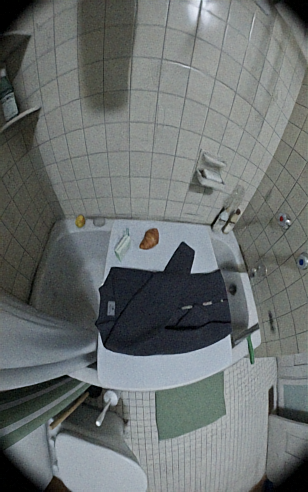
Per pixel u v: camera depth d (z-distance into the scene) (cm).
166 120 34.7
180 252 60.9
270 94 15.6
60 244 58.9
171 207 66.9
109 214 67.3
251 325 45.4
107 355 33.6
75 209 60.7
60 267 59.5
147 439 30.2
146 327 39.8
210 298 49.7
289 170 27.1
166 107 31.0
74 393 21.3
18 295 26.2
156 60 18.3
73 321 59.8
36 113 17.3
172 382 31.4
